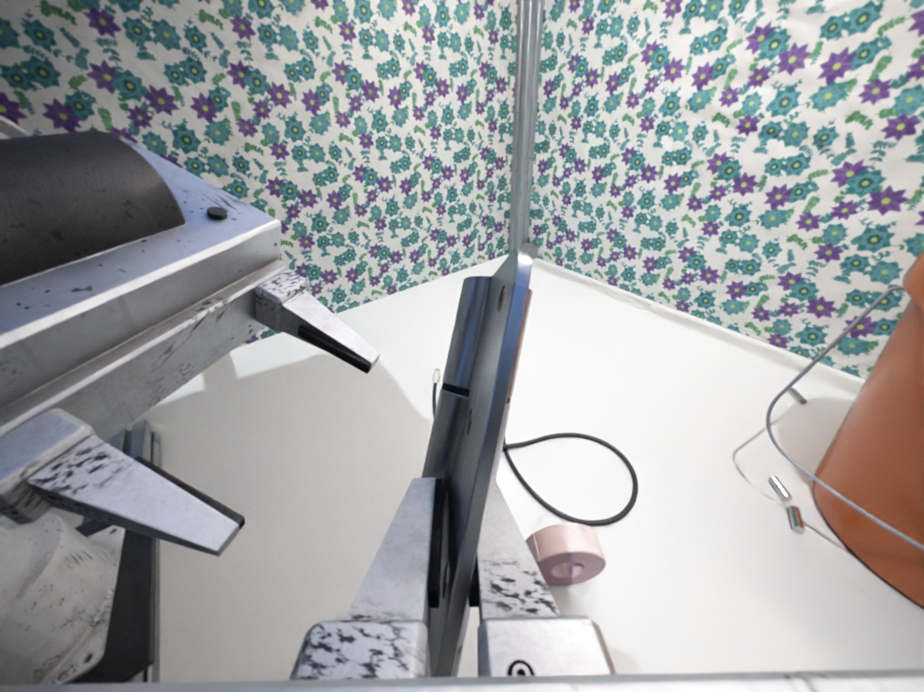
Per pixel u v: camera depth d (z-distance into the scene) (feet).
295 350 2.236
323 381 1.968
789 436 1.501
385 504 1.345
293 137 1.978
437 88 2.328
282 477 1.468
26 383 0.260
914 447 0.904
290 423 1.718
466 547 0.205
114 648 0.901
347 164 2.205
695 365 1.911
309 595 1.107
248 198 1.979
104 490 0.251
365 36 1.971
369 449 1.563
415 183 2.527
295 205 2.133
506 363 0.213
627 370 1.907
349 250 2.455
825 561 1.108
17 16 1.312
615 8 2.048
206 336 0.390
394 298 2.758
